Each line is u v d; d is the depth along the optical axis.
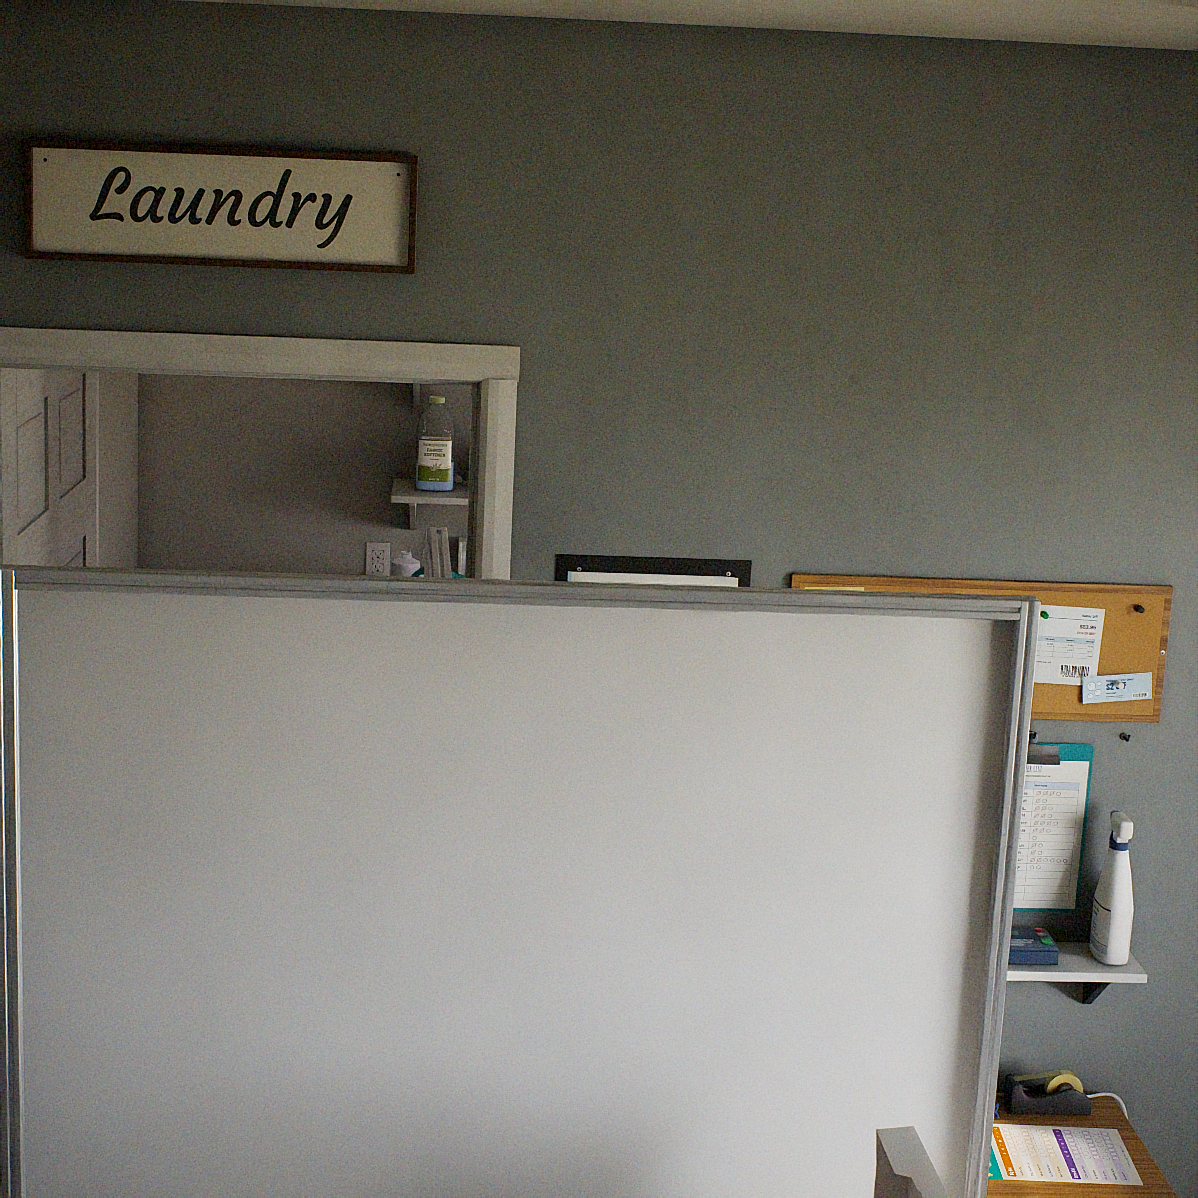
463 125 3.767
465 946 3.420
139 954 3.390
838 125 3.802
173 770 3.331
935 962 3.475
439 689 3.330
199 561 6.651
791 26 3.607
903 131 3.810
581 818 3.387
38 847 3.343
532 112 3.768
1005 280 3.876
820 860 3.426
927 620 3.355
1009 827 3.410
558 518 3.922
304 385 6.556
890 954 3.467
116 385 6.104
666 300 3.850
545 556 3.935
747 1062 3.491
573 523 3.925
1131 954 4.100
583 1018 3.458
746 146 3.801
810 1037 3.489
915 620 3.353
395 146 3.768
